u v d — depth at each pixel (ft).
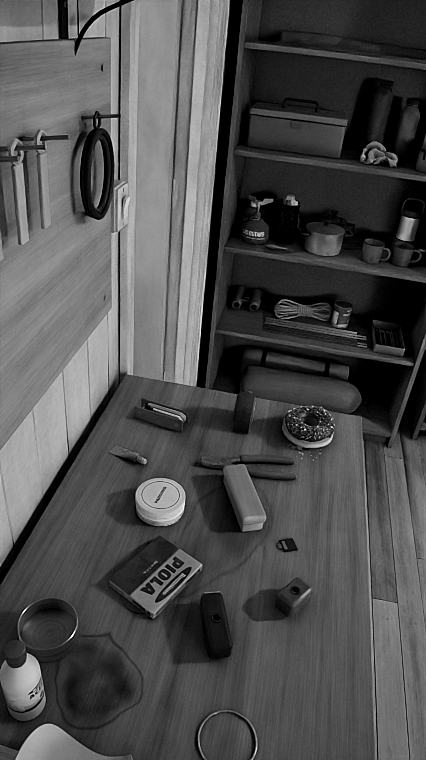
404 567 6.347
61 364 2.877
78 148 2.592
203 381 8.735
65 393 3.173
